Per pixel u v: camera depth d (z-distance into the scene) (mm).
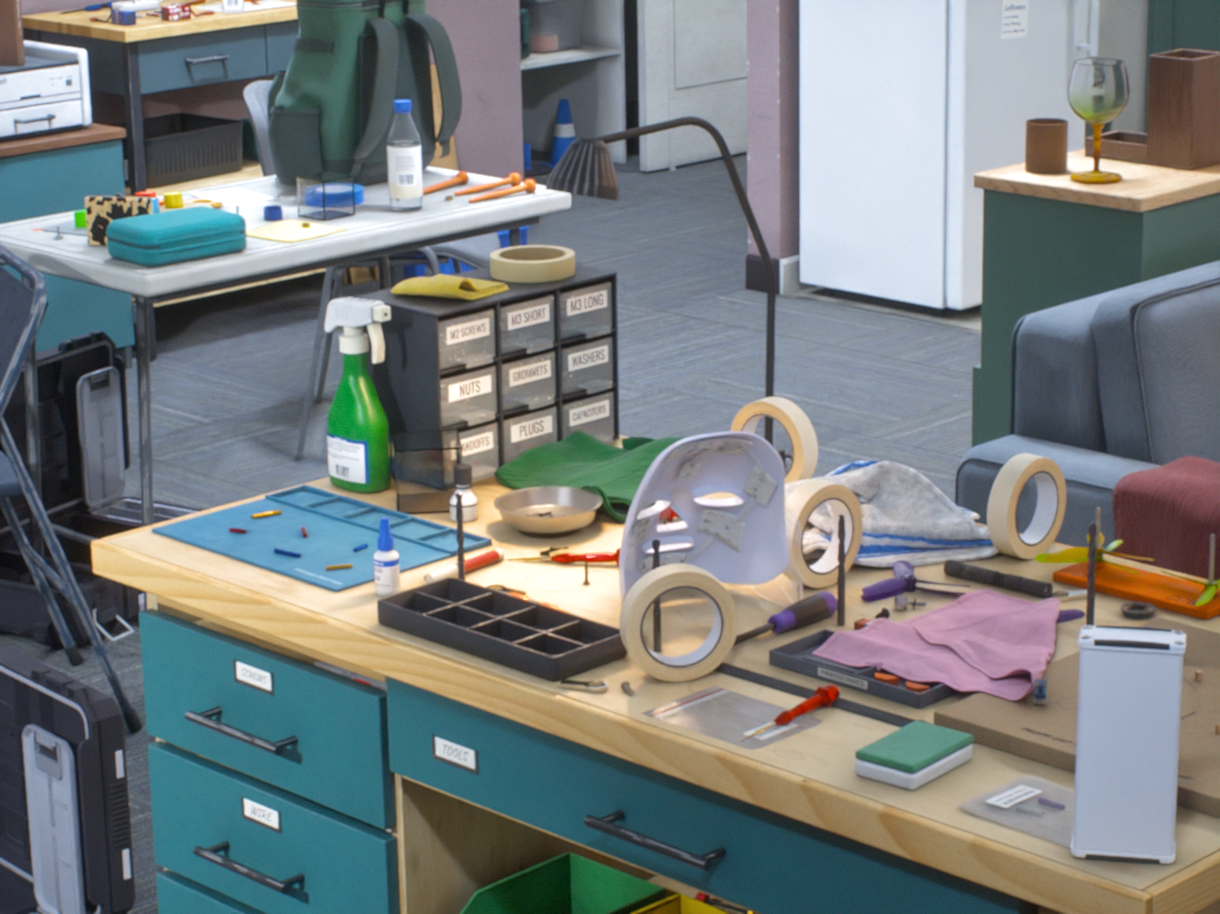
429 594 3027
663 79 10075
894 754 2554
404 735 2974
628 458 3440
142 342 5339
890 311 8063
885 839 2505
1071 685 2726
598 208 9549
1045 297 5044
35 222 5661
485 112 8959
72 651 5422
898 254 7995
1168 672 2328
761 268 8307
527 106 10601
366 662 2966
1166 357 4498
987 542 3174
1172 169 5088
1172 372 4503
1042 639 2875
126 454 6024
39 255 5405
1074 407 4545
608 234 9144
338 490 3448
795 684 2790
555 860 3171
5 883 4217
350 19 5810
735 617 2801
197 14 7631
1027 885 2402
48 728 4073
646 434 6904
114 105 7995
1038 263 5040
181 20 7567
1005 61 7823
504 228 5830
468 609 2955
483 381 3449
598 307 3562
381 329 3386
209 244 5291
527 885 3146
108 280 5263
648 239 9060
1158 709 2339
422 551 3203
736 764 2615
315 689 3065
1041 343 4563
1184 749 2568
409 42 5924
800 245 8242
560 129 10253
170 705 3262
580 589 3080
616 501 3310
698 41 10165
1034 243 5037
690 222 9301
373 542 3238
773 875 2636
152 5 7786
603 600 3044
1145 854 2379
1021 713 2660
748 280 8352
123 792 3989
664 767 2683
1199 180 4986
